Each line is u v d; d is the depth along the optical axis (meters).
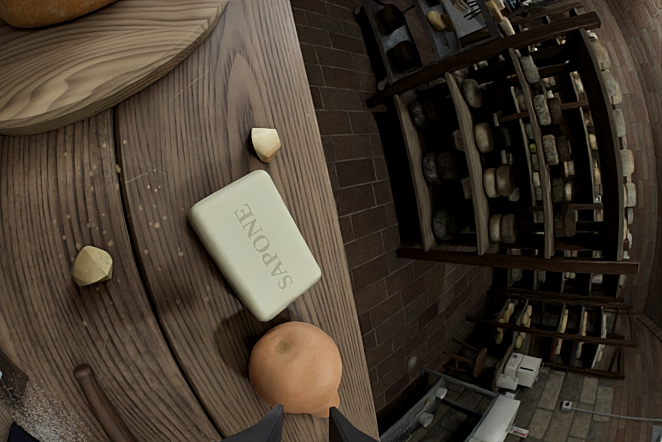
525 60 0.670
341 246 0.228
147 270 0.139
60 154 0.101
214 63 0.162
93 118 0.114
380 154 1.491
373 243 1.440
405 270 1.608
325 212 0.218
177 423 0.136
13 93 0.058
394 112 1.589
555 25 0.486
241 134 0.177
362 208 1.396
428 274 1.768
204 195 0.162
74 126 0.106
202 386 0.152
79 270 0.100
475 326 2.381
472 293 2.274
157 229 0.144
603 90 0.439
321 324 0.214
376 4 1.351
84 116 0.104
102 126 0.119
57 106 0.082
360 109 1.411
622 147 0.559
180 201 0.153
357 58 1.417
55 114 0.083
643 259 1.161
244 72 0.176
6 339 0.064
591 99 0.681
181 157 0.153
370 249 1.426
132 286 0.132
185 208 0.155
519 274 2.345
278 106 0.194
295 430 0.194
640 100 0.892
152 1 0.107
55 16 0.055
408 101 1.302
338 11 1.344
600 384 0.920
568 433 0.762
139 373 0.127
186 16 0.124
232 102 0.172
